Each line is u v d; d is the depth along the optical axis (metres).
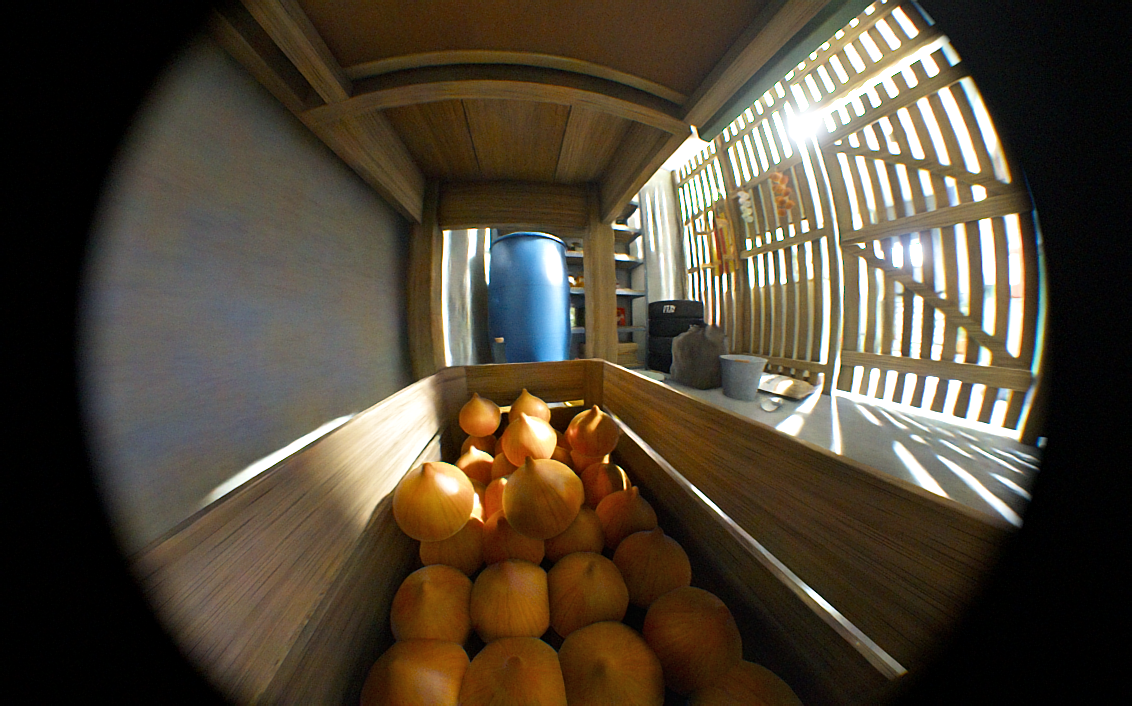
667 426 0.188
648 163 0.217
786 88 0.587
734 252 1.446
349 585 0.061
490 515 0.175
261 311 0.100
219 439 0.055
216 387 0.059
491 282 0.978
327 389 0.180
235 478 0.059
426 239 0.343
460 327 0.774
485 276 1.295
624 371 0.281
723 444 0.121
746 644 0.052
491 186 0.373
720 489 0.118
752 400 0.959
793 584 0.052
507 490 0.133
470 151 0.280
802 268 0.964
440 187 0.346
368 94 0.080
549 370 0.369
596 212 0.402
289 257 0.123
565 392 0.379
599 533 0.146
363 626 0.053
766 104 0.793
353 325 0.232
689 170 1.970
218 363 0.062
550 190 0.397
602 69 0.102
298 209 0.121
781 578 0.058
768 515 0.078
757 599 0.064
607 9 0.056
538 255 0.918
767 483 0.084
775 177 0.901
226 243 0.060
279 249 0.110
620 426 0.296
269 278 0.105
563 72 0.108
